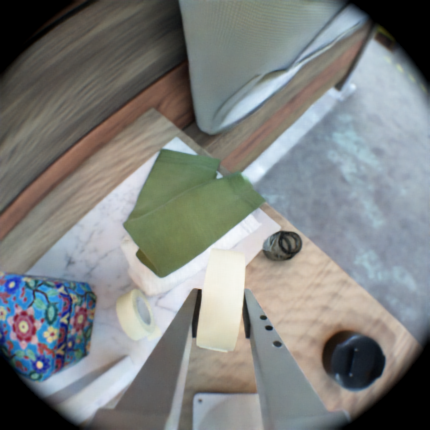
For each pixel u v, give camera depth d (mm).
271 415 53
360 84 1442
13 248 310
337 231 1148
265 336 87
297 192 1222
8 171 257
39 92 224
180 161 329
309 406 54
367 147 1288
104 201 324
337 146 1297
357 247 1117
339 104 1392
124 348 264
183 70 366
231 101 336
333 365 227
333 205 1191
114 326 272
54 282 224
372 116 1356
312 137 1322
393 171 1234
